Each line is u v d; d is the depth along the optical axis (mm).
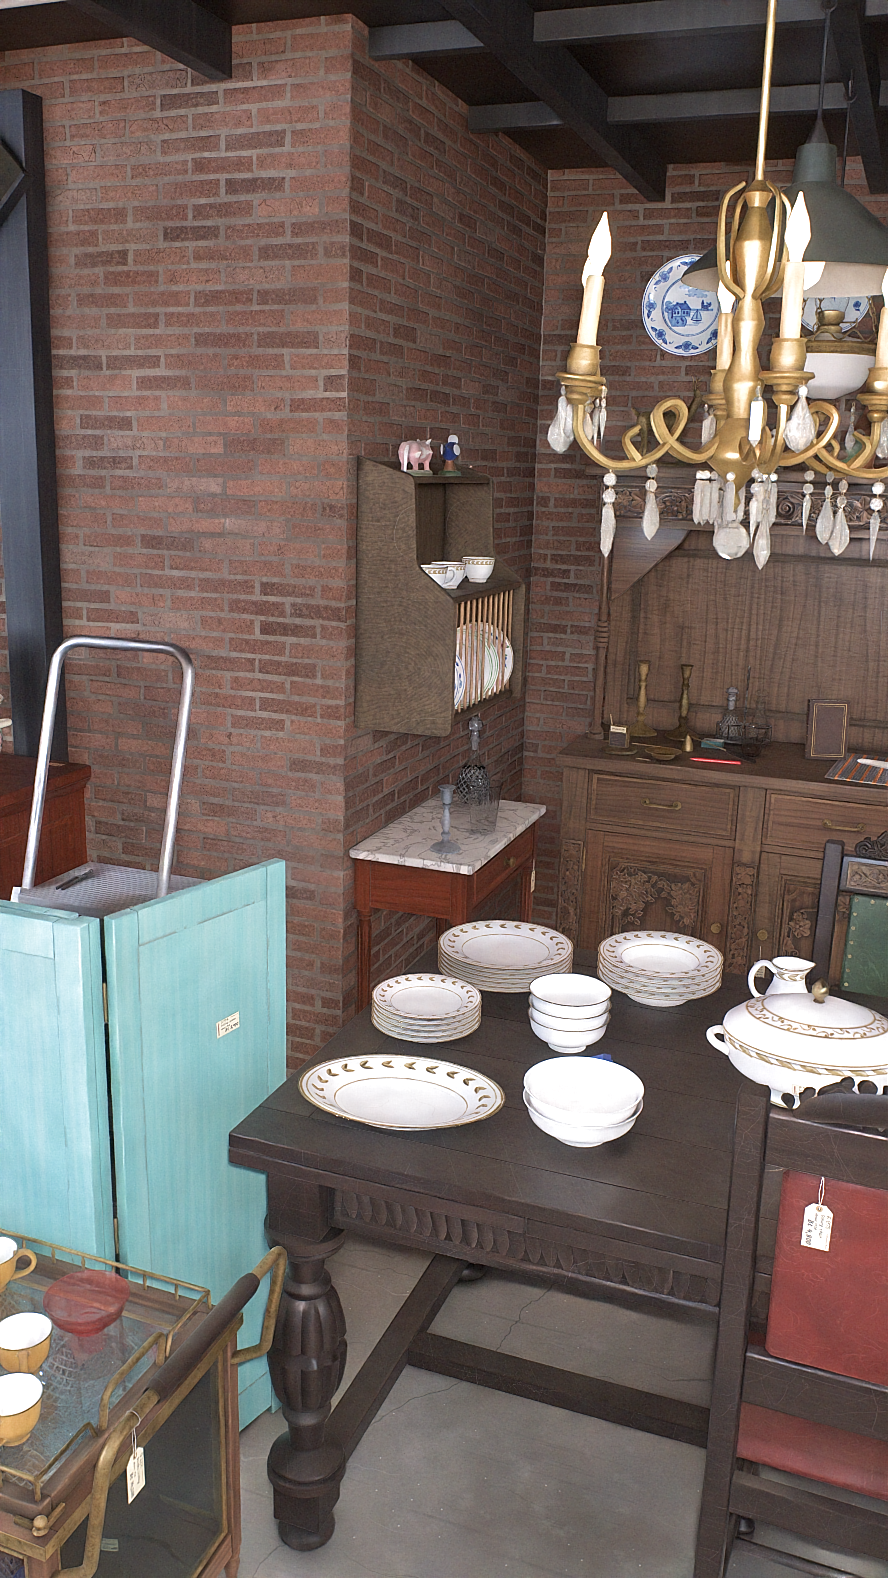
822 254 1832
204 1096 1977
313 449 2703
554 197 3754
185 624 2912
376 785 3047
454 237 3112
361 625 2814
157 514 2876
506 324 3540
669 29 2345
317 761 2870
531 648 4098
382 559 2762
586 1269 1690
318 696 2832
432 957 2438
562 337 3838
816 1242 1414
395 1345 2288
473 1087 1886
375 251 2708
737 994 2308
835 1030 1839
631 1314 2569
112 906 2554
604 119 2959
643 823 3566
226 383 2740
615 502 3583
